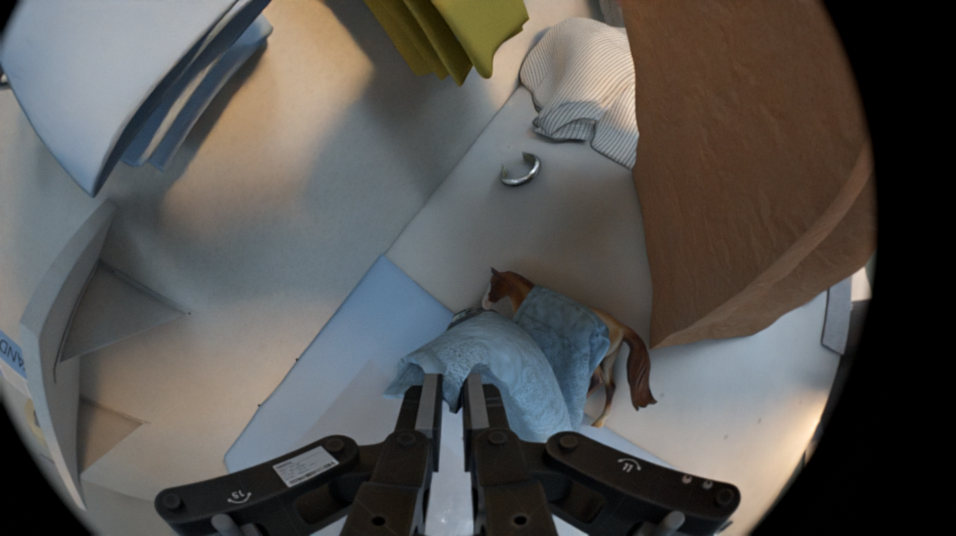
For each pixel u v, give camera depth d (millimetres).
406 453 54
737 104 54
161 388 300
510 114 541
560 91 418
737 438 81
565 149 425
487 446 55
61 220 145
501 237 409
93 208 185
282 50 289
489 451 53
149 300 261
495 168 486
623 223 313
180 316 300
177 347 315
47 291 60
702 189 99
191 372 340
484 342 122
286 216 382
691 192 118
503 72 540
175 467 329
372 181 452
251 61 271
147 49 93
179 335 314
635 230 298
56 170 126
